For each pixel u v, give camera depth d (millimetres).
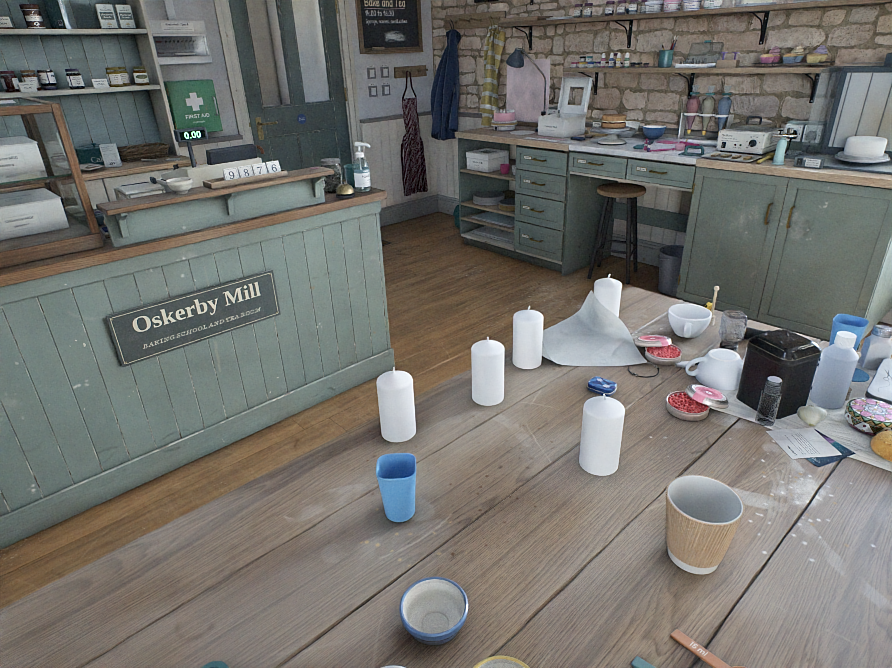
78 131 3560
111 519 2104
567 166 3795
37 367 1909
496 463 1081
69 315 1925
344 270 2621
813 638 755
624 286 3914
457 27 4921
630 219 3761
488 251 4657
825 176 2738
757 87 3456
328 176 2593
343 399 2765
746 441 1118
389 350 2947
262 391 2522
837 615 783
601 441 1009
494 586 838
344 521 961
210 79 3955
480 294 3867
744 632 764
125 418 2155
